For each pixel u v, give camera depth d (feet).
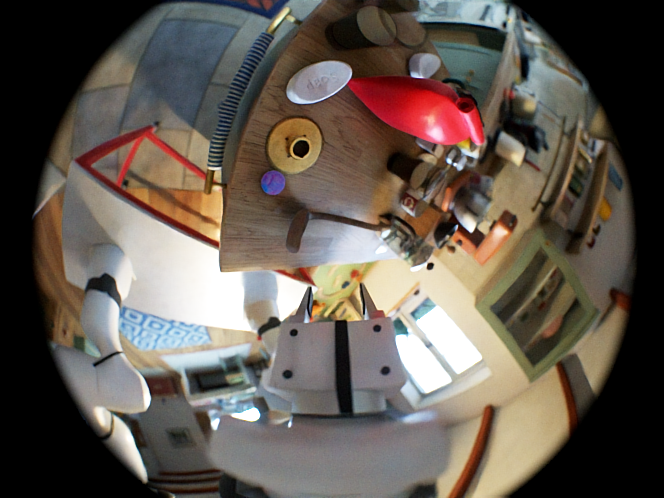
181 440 3.282
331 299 5.353
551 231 1.653
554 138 1.075
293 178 0.870
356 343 0.351
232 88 0.578
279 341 0.363
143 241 0.862
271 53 0.980
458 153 1.586
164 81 0.936
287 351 0.340
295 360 0.320
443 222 1.633
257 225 0.940
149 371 4.832
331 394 0.236
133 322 3.027
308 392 0.249
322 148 0.824
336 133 0.805
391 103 0.534
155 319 3.712
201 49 0.913
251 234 0.955
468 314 3.201
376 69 0.592
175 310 1.475
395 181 1.338
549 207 1.539
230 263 0.994
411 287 4.419
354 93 0.652
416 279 4.318
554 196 1.398
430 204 1.718
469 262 3.249
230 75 1.641
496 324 2.006
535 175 1.812
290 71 0.465
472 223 1.866
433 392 3.982
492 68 0.928
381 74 0.625
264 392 10.595
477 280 3.081
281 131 0.651
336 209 1.206
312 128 0.714
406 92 0.443
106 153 0.426
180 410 5.370
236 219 0.835
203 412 6.335
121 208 0.592
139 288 1.004
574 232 1.052
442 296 3.755
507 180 2.407
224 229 0.829
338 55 0.475
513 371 1.931
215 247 1.415
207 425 5.621
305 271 3.142
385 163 1.140
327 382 0.275
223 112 0.653
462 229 2.352
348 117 0.764
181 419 4.808
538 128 1.090
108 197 0.459
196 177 2.603
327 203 1.124
